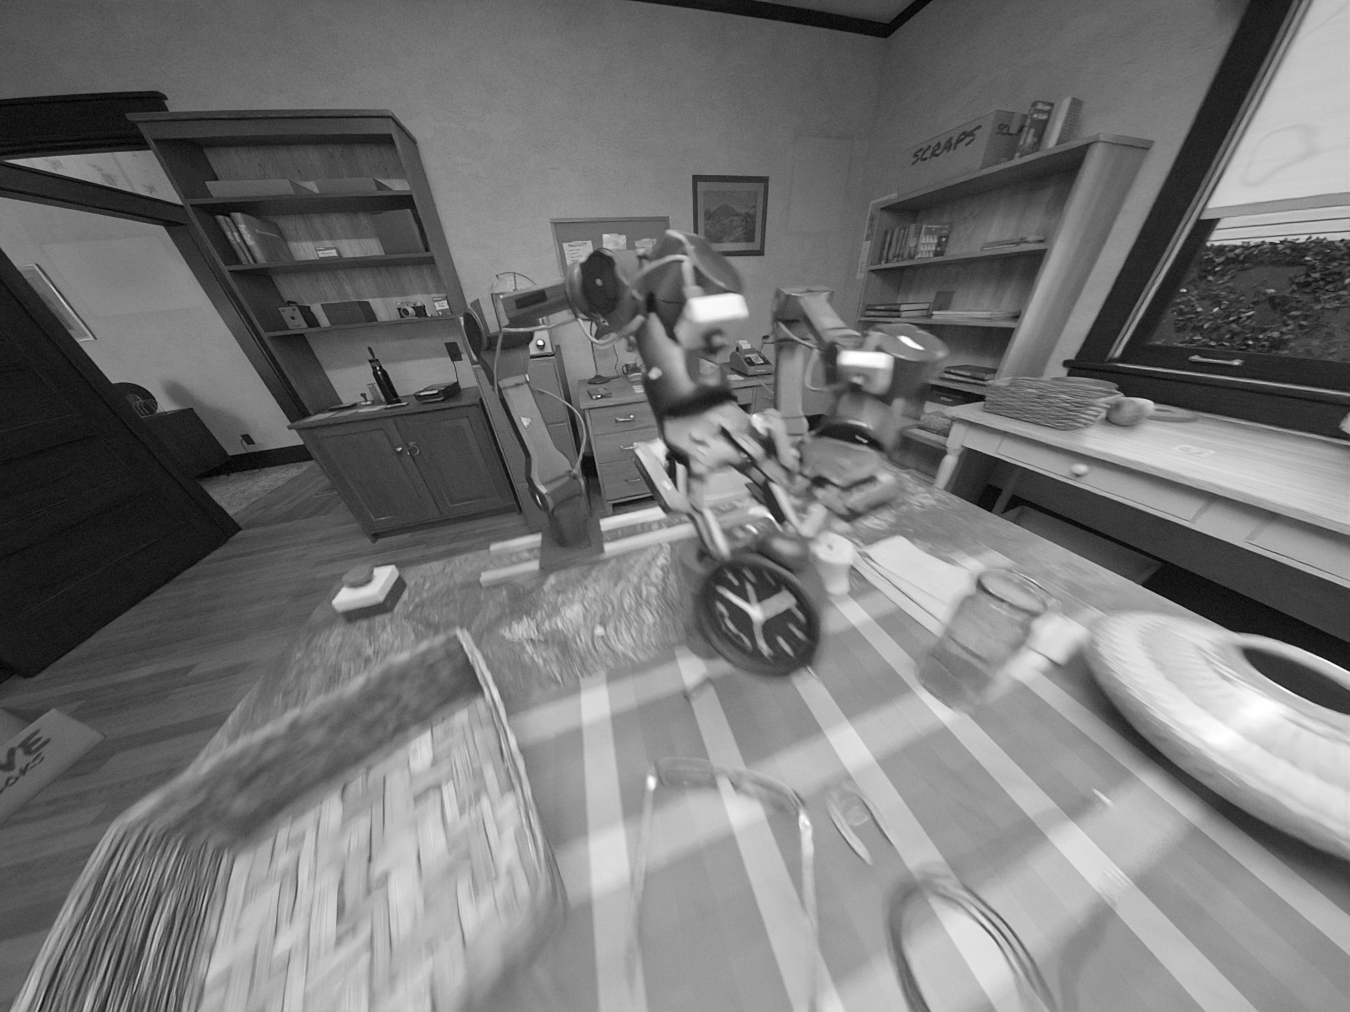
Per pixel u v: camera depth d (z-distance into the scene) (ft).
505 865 0.915
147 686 3.890
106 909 0.677
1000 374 4.434
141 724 3.486
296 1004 0.716
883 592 1.678
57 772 3.032
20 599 4.057
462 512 6.523
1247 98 2.785
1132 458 2.691
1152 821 0.896
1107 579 1.659
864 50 5.794
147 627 4.738
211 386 9.062
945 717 1.177
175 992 0.699
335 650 1.587
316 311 5.373
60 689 3.887
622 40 4.930
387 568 1.854
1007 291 4.850
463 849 0.947
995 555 1.863
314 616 1.787
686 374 0.812
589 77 5.032
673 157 5.820
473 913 0.839
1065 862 0.848
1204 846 0.841
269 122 3.826
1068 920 0.764
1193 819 0.889
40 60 3.494
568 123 5.226
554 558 1.972
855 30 5.602
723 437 0.855
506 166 5.268
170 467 5.974
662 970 0.752
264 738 0.939
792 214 6.820
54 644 4.259
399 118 4.677
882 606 1.617
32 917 2.215
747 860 0.904
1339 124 2.462
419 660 1.172
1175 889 0.785
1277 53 2.621
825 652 1.429
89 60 3.619
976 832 0.915
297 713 0.983
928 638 1.451
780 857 0.904
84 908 0.643
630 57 5.047
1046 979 0.696
